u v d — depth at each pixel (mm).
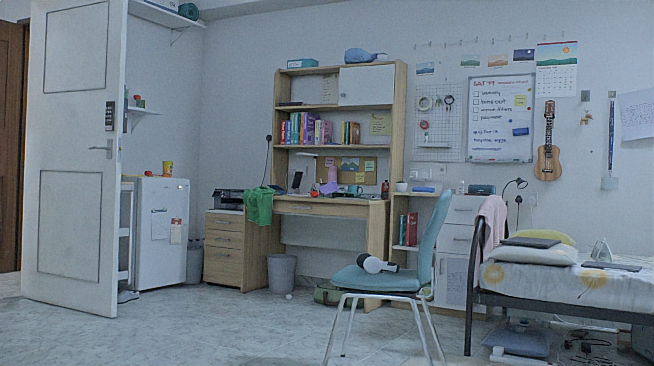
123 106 3216
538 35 3623
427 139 3907
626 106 3366
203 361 2526
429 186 3971
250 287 4133
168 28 4630
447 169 3909
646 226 3307
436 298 3587
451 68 3904
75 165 3361
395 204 3799
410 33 4056
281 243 4483
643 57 3325
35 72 3573
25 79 4593
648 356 2647
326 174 4358
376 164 4153
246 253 4075
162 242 4002
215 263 4264
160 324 3127
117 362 2459
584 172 3479
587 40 3478
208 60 4985
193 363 2492
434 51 3966
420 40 4018
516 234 3359
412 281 2241
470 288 2745
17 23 4556
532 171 3631
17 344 2644
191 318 3290
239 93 4809
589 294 2504
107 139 3215
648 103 3308
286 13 4585
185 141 4861
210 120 4963
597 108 3447
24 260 3673
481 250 2937
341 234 4198
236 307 3621
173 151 4737
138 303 3617
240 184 4790
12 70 4459
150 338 2848
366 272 2402
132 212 3830
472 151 3816
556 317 3539
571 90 3517
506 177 3711
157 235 3943
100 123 3256
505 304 2665
